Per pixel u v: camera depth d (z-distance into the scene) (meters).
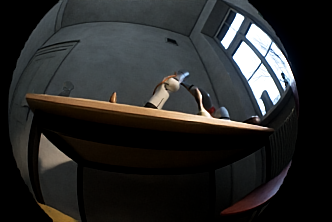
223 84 1.432
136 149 0.438
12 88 0.474
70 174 0.705
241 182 0.859
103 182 0.768
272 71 0.767
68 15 1.493
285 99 0.489
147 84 1.337
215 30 1.883
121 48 1.574
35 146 0.187
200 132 0.327
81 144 0.426
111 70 1.314
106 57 1.409
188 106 1.335
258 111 1.086
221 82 1.472
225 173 1.039
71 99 0.231
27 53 0.735
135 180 0.844
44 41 1.294
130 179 0.838
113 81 1.243
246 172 0.846
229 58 1.661
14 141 0.424
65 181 0.655
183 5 1.763
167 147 0.295
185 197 0.849
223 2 1.147
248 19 0.865
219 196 0.893
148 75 1.411
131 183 0.824
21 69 0.731
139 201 0.762
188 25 2.222
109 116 0.256
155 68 1.508
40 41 1.099
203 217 0.750
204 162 0.726
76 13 1.568
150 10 1.933
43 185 0.506
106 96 1.134
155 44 1.842
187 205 0.810
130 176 0.850
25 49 0.516
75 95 1.046
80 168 0.669
